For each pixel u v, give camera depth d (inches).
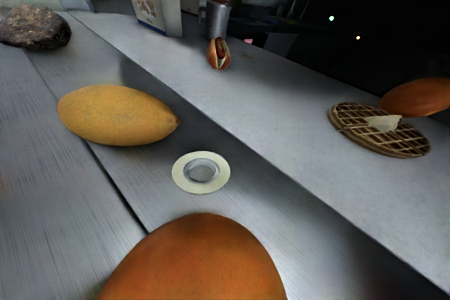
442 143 10.39
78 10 17.38
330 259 4.33
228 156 6.30
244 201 5.07
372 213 5.61
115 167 5.11
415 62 84.99
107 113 3.74
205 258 2.25
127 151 5.62
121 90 4.12
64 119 3.80
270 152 6.89
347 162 7.33
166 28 15.50
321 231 4.83
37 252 3.41
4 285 3.01
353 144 8.47
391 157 8.24
